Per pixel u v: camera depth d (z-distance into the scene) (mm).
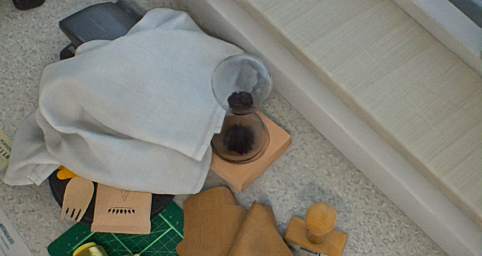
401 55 1085
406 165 1046
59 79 1013
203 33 1157
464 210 1012
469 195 1005
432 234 1048
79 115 1052
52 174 1037
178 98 1051
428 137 1036
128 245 1035
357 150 1067
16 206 1055
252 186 1079
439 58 1085
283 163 1094
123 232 1000
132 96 1029
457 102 1058
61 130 1013
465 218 1018
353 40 1092
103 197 1013
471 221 1017
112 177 994
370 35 1096
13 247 1031
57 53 1152
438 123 1045
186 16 1137
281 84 1117
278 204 1070
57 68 1031
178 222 1051
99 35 1084
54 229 1044
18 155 1040
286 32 1093
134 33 1094
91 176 995
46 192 1064
